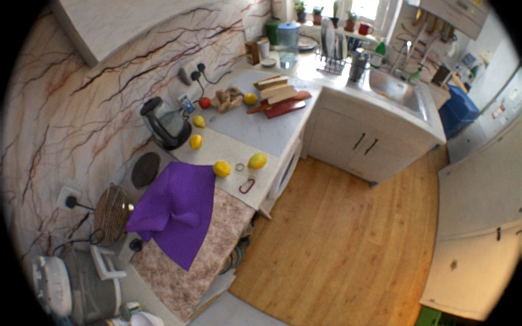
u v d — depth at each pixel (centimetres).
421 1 24.5
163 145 57.7
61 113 19.1
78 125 26.3
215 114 64.9
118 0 9.8
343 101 73.5
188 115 67.6
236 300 80.8
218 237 39.8
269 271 102.9
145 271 33.8
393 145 74.9
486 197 41.7
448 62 149.7
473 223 48.0
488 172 44.5
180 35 47.5
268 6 82.1
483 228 35.6
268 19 90.9
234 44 78.3
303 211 125.3
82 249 30.4
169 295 30.2
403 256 89.1
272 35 92.8
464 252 45.1
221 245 38.6
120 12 11.7
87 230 34.1
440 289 48.0
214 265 35.7
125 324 18.8
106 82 30.8
